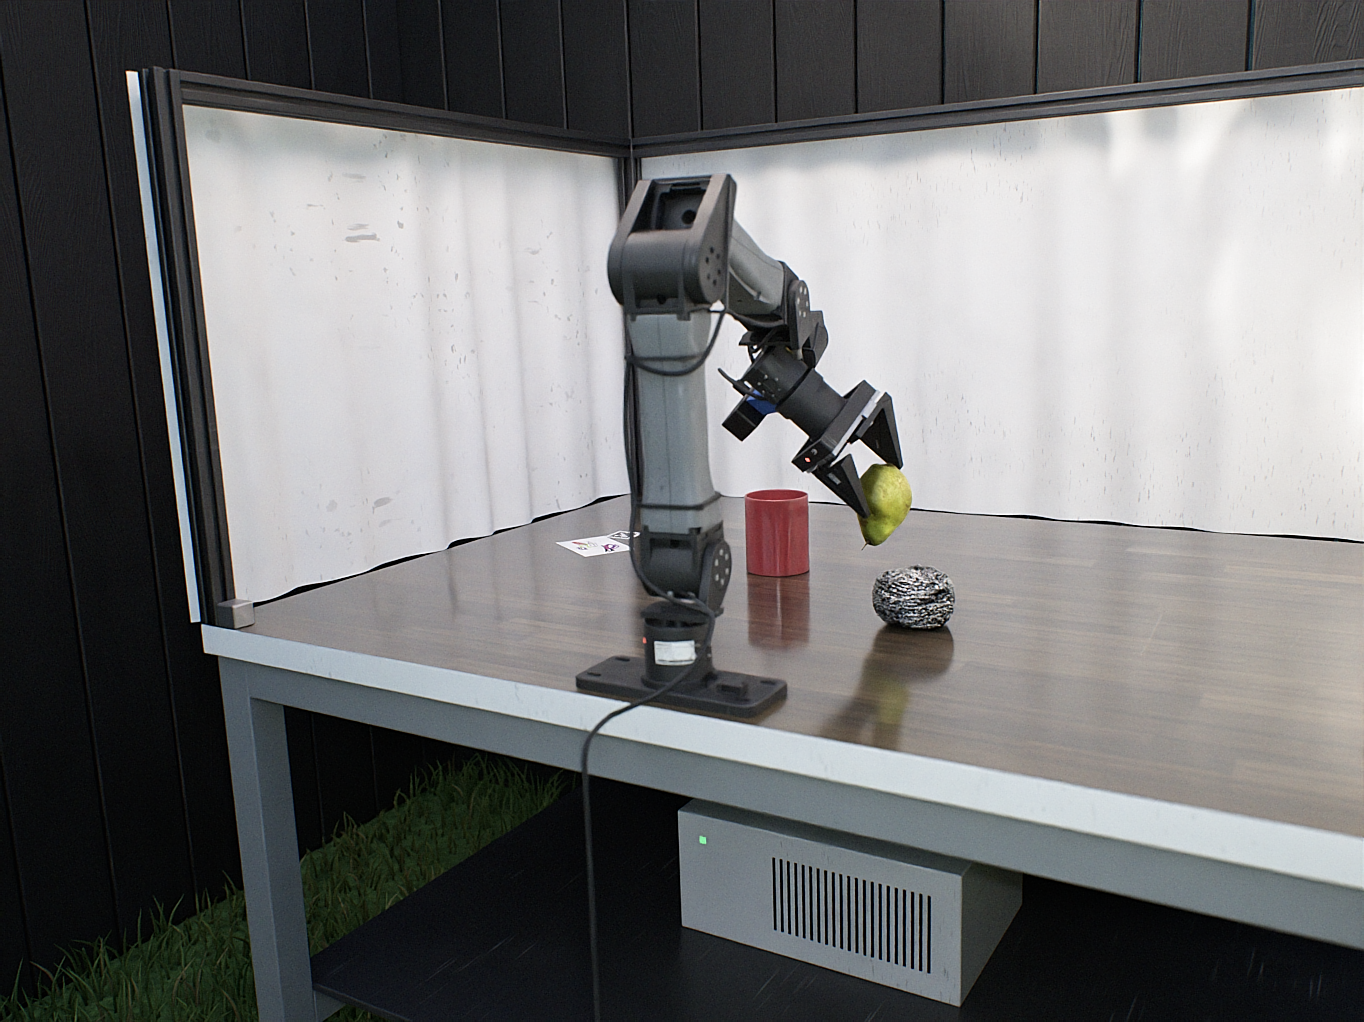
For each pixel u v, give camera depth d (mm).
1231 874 813
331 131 1487
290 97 1372
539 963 1479
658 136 1937
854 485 1265
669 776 1050
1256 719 961
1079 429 1719
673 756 1044
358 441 1556
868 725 976
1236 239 1559
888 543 1634
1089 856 863
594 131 2171
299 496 1491
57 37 1776
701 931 1539
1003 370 1762
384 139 1557
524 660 1176
